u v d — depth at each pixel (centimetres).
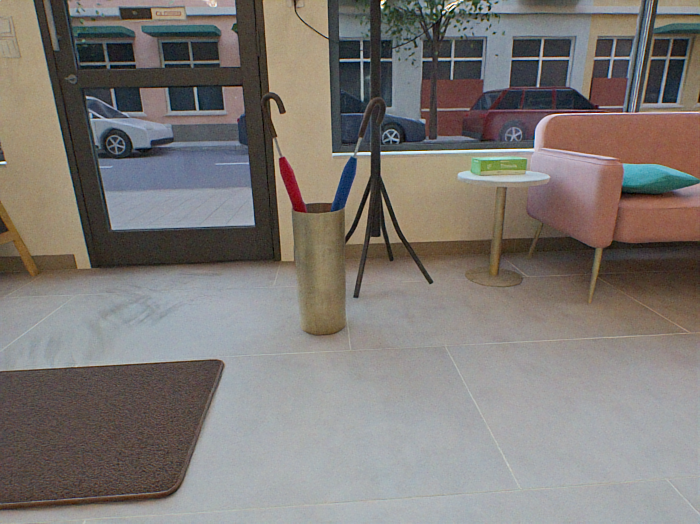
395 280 213.2
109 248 235.9
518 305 183.3
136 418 116.5
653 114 216.2
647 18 231.5
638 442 106.5
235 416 118.7
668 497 91.2
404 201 238.2
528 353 146.9
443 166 233.6
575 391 126.5
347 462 102.3
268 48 210.0
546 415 116.8
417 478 97.4
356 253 244.7
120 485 95.2
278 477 98.4
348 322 171.2
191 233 236.4
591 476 96.9
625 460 101.1
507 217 245.0
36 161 219.1
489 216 244.1
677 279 208.0
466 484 95.6
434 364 141.5
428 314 176.7
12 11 198.0
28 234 230.3
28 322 175.7
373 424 114.7
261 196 232.6
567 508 89.2
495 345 152.3
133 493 93.5
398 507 90.3
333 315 160.1
